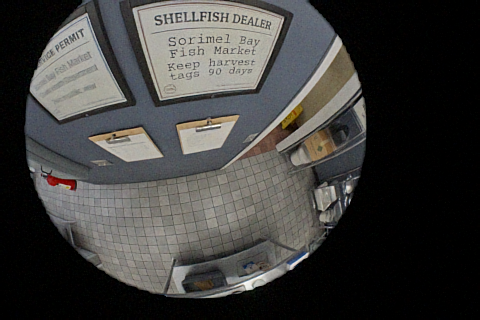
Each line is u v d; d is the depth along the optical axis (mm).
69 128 271
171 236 1232
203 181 1664
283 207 1392
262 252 889
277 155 1869
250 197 1528
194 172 1519
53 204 1055
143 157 580
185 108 339
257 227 1274
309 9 90
